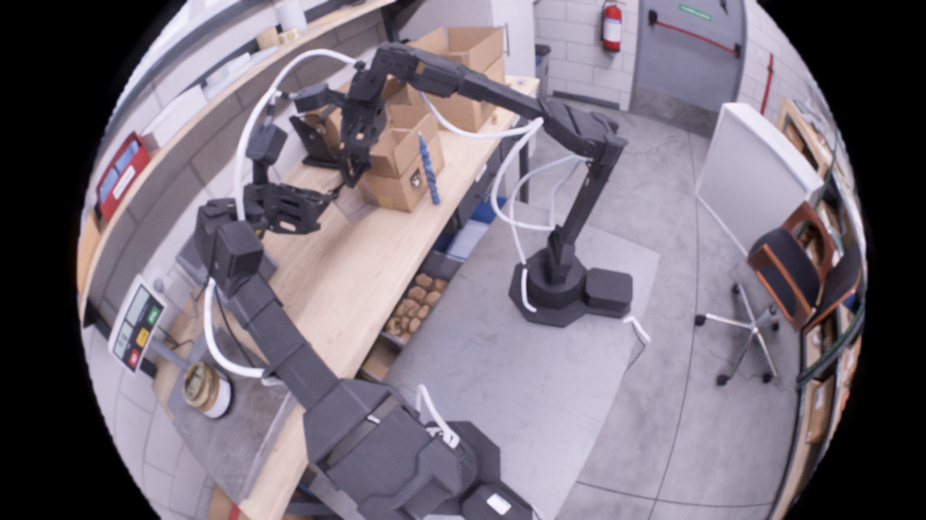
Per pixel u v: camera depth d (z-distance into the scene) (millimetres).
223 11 527
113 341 370
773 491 850
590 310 776
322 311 719
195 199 771
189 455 824
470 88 404
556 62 2588
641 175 2162
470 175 918
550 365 723
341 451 651
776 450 999
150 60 359
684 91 2263
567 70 2610
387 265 771
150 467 577
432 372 744
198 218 286
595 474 1199
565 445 620
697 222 1880
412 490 229
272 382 276
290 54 888
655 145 2361
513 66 1475
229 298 273
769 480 911
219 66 619
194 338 710
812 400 966
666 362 1428
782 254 995
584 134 443
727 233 1790
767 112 1813
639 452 1217
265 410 536
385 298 721
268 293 279
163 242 690
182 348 695
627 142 450
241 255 261
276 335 270
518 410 675
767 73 1510
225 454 480
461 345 774
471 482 530
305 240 853
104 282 464
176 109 426
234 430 511
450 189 892
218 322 732
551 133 448
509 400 690
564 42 2387
